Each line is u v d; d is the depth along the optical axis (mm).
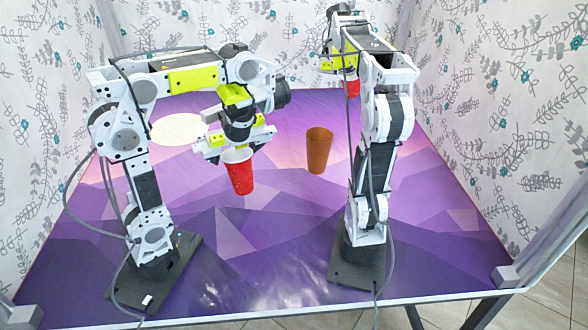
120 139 519
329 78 1454
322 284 757
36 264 775
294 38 1326
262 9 1244
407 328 1505
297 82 1450
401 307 1580
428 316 1550
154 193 620
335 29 717
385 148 635
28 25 797
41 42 843
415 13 1260
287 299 728
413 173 1060
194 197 953
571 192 610
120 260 790
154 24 1238
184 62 558
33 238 780
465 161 993
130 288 725
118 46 1236
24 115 770
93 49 1109
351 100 1409
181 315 694
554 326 1529
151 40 1273
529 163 753
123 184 985
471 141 959
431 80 1167
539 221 733
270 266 789
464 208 950
